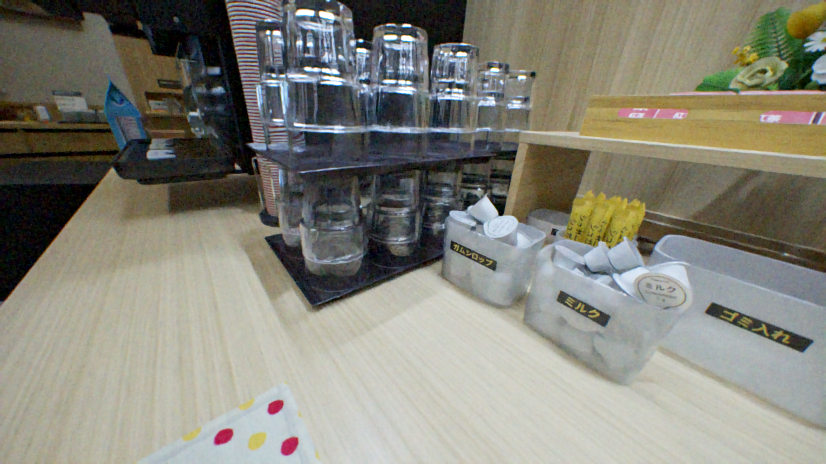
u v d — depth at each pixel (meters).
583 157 0.633
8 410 0.185
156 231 0.448
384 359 0.240
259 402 0.198
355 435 0.182
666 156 0.317
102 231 0.438
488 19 0.829
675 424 0.201
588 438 0.189
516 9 0.761
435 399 0.209
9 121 1.742
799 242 0.491
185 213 0.527
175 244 0.411
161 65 2.261
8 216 1.251
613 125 0.377
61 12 0.488
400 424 0.190
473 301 0.322
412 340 0.262
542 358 0.250
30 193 1.236
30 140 1.720
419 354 0.247
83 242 0.402
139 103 2.259
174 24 0.397
